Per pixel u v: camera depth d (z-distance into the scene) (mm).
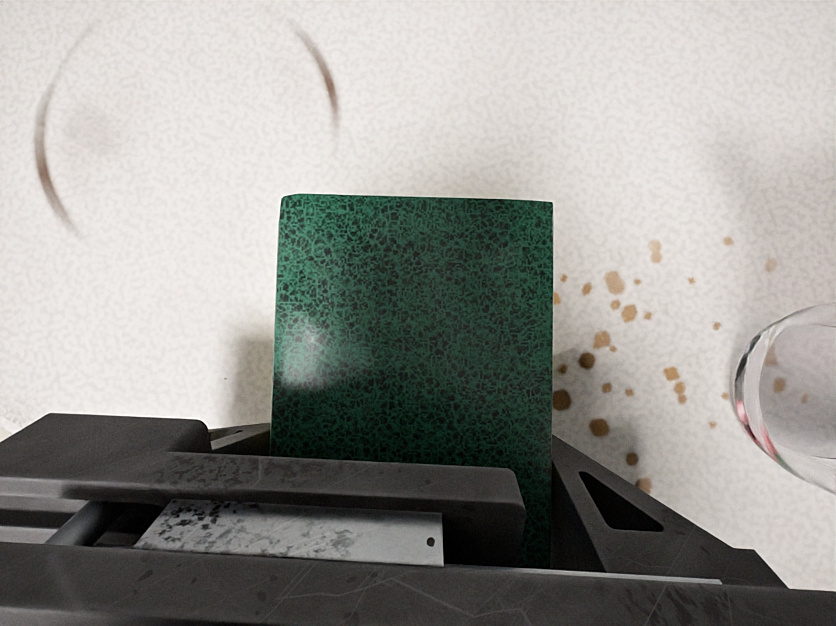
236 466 58
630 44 128
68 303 126
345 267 91
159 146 129
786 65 126
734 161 125
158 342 125
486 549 55
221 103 129
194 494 54
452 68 128
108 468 57
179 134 129
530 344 91
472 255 91
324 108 128
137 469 57
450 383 90
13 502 61
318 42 130
